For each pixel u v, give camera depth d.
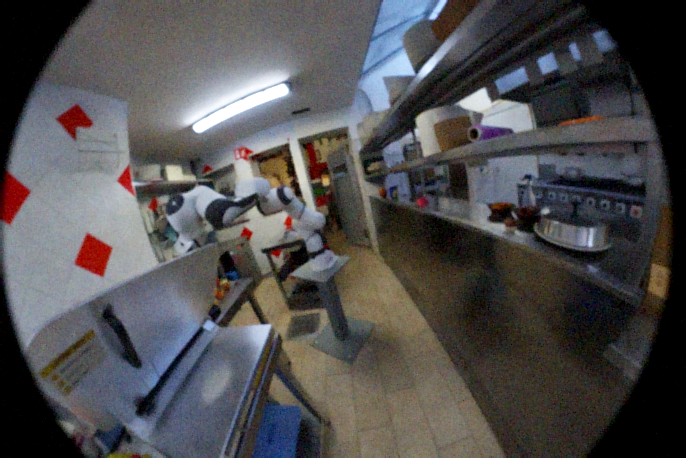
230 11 0.415
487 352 0.498
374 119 1.554
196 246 0.471
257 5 0.442
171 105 0.937
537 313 0.280
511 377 0.330
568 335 0.161
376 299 1.746
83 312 0.069
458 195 3.738
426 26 0.377
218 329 0.491
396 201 1.501
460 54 0.344
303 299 1.933
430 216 0.905
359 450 0.488
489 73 0.452
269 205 0.800
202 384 0.270
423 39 0.417
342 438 0.571
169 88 0.748
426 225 0.979
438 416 0.548
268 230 2.748
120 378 0.106
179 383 0.258
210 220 0.424
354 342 1.265
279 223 2.720
